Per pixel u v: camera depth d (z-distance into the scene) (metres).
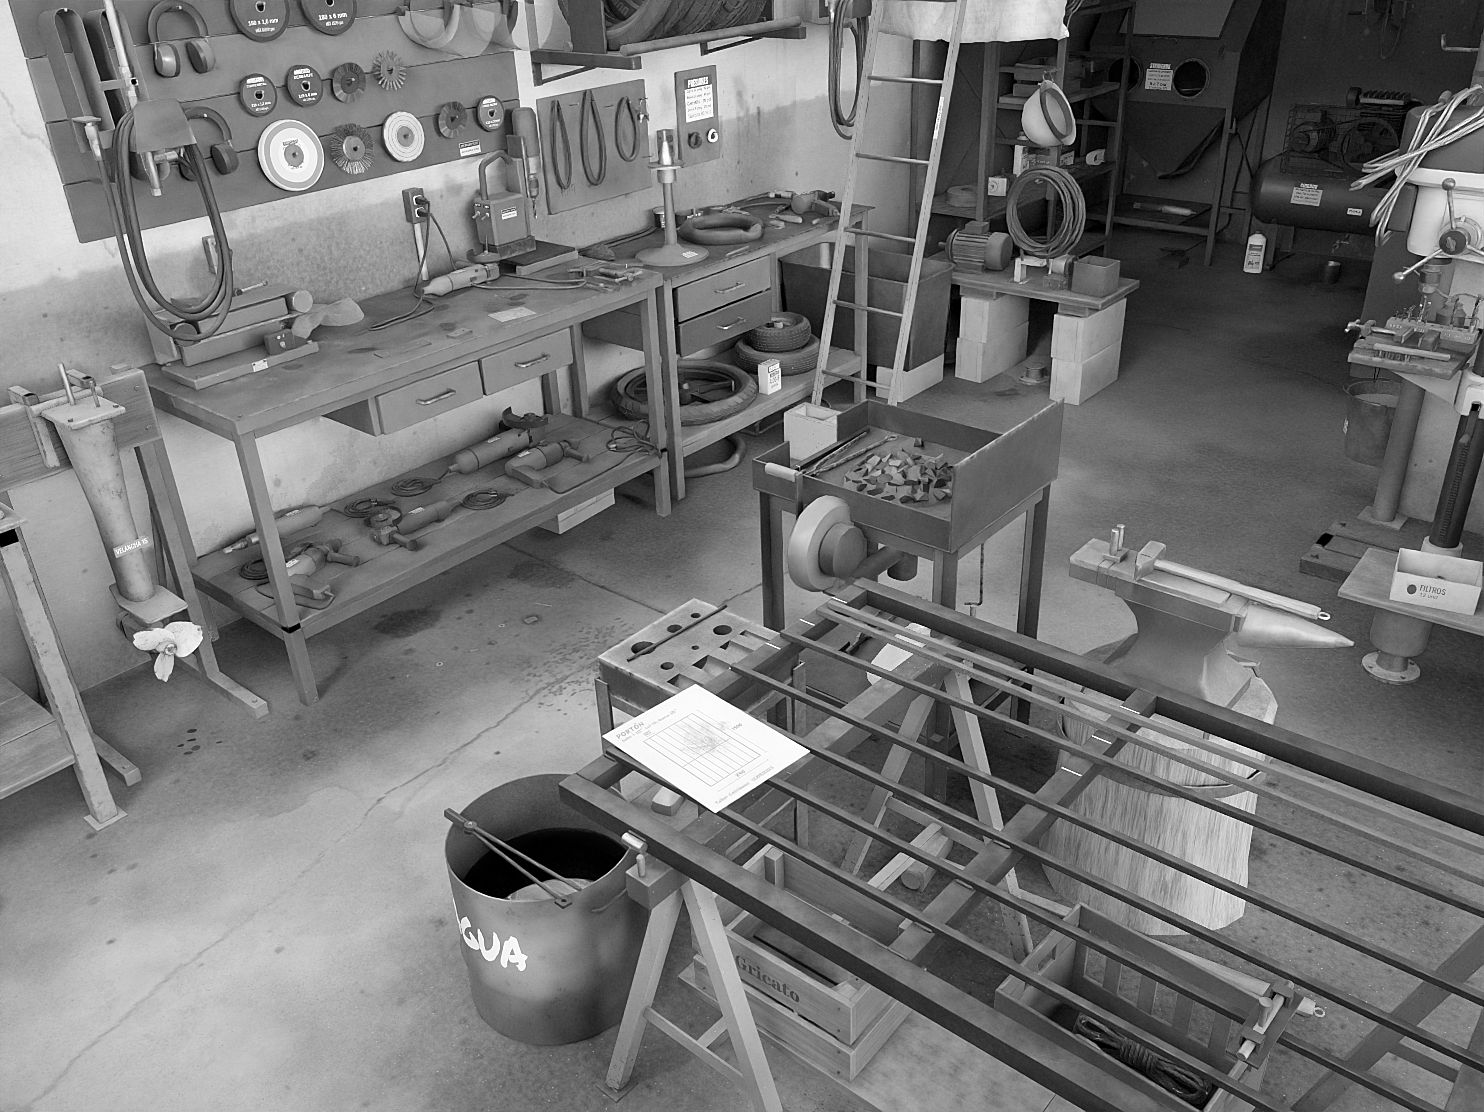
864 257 5.161
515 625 3.945
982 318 5.499
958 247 5.539
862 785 3.189
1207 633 2.503
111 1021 2.609
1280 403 5.295
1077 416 5.256
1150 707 2.134
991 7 4.538
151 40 3.263
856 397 5.467
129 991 2.679
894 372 4.780
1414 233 3.537
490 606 4.055
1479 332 3.868
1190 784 2.536
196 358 3.428
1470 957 1.922
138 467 3.644
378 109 3.878
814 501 2.787
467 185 4.239
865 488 2.948
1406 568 3.419
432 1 3.912
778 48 5.233
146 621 3.150
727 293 4.556
